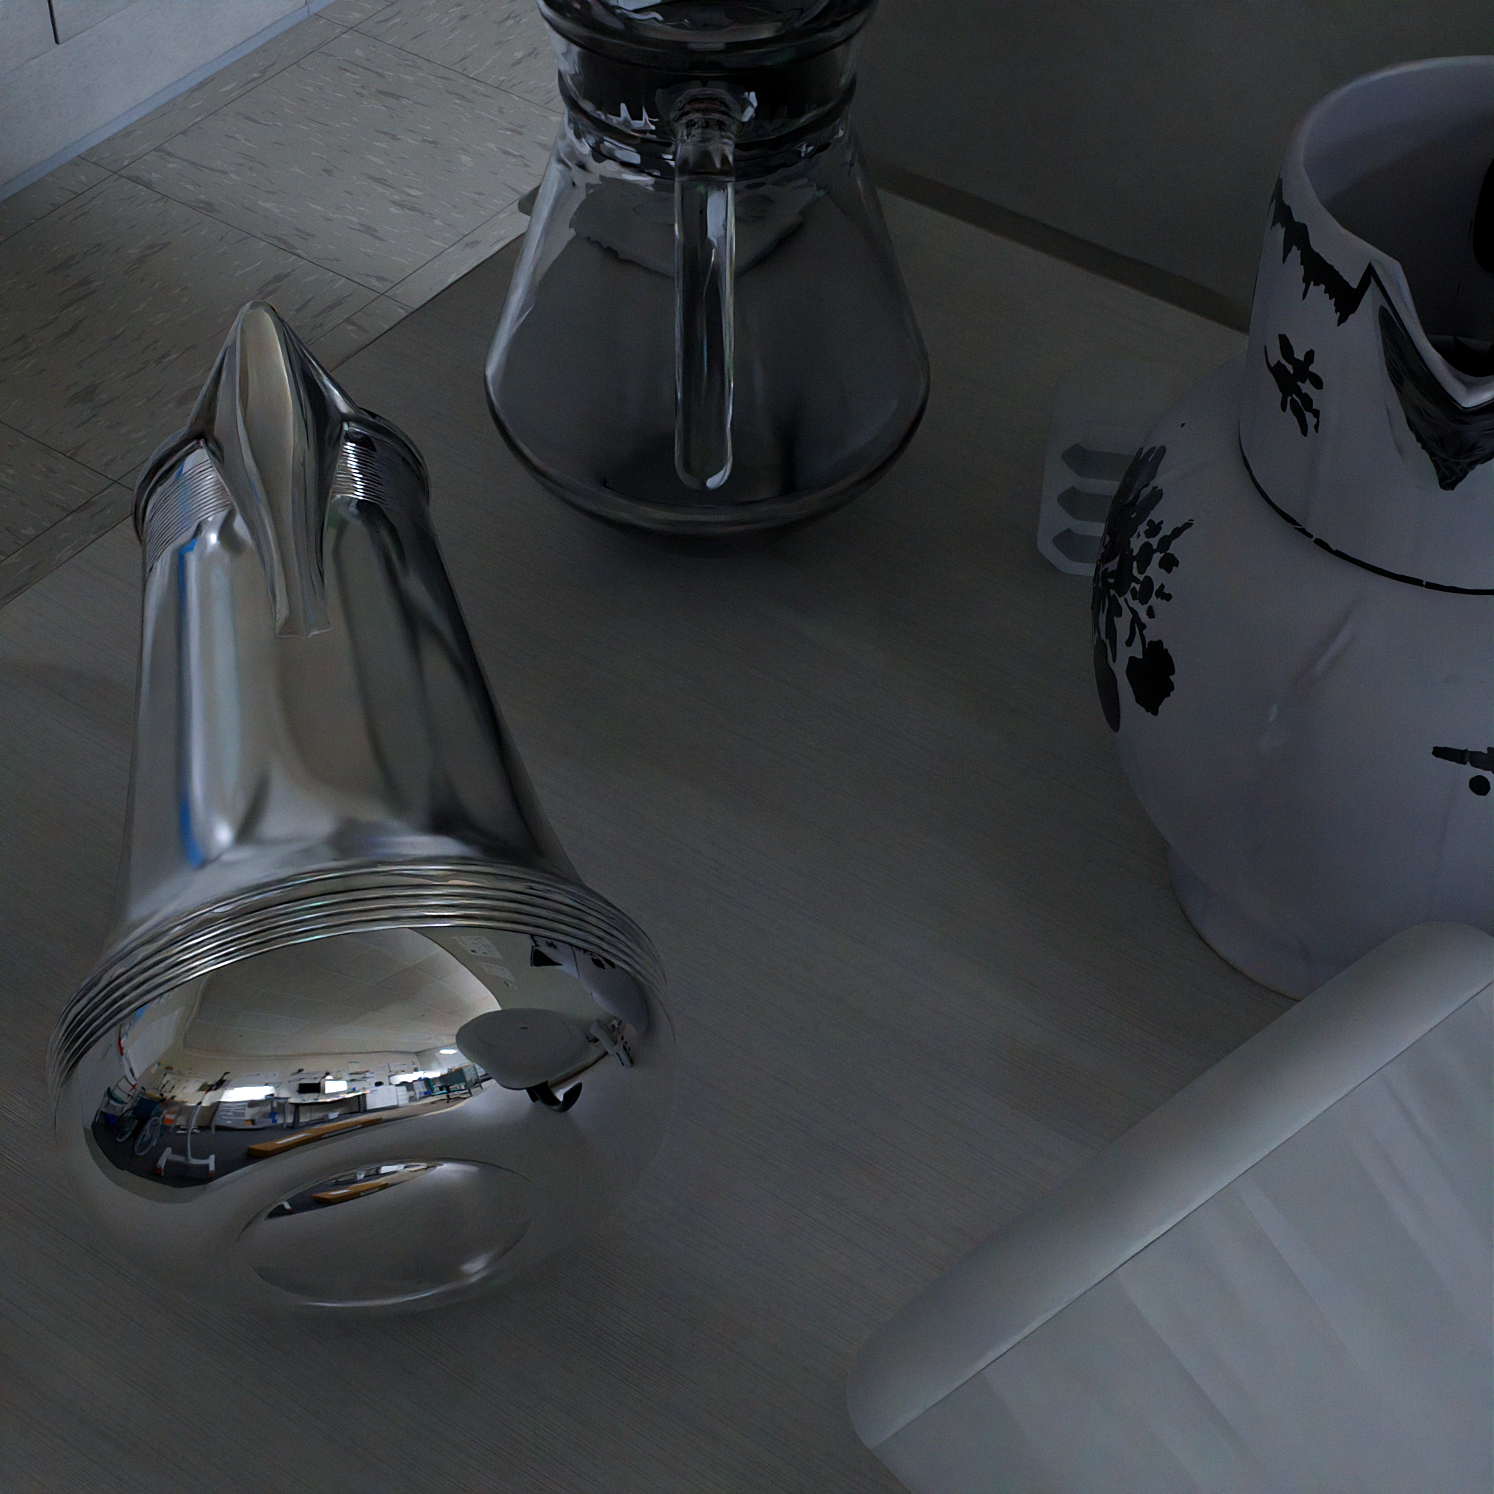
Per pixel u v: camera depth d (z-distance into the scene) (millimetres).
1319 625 692
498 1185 648
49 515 2111
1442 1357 483
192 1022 616
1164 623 720
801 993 800
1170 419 757
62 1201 745
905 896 827
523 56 2594
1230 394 748
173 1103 618
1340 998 504
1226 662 705
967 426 989
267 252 2362
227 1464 688
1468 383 612
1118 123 1076
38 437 2179
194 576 723
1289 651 695
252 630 701
